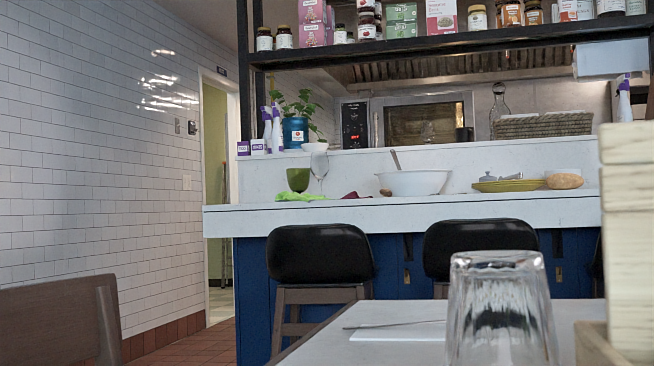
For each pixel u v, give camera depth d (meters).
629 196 0.330
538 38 2.859
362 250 2.340
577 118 2.605
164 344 4.414
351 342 0.660
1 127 3.005
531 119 2.643
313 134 8.628
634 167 0.330
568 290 2.517
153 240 4.333
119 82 4.014
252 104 6.355
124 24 4.103
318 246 2.336
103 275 0.878
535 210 2.268
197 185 5.042
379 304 0.914
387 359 0.579
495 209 2.300
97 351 0.850
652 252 0.327
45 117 3.313
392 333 0.684
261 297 2.808
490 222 2.217
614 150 0.332
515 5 2.713
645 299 0.326
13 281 3.034
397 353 0.602
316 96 8.885
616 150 0.331
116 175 3.931
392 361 0.571
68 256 3.443
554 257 2.527
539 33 2.664
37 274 3.198
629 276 0.328
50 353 0.781
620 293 0.329
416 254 2.658
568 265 2.520
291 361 0.586
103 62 3.852
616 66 2.834
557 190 2.250
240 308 2.829
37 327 0.767
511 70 5.457
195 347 4.351
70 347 0.811
